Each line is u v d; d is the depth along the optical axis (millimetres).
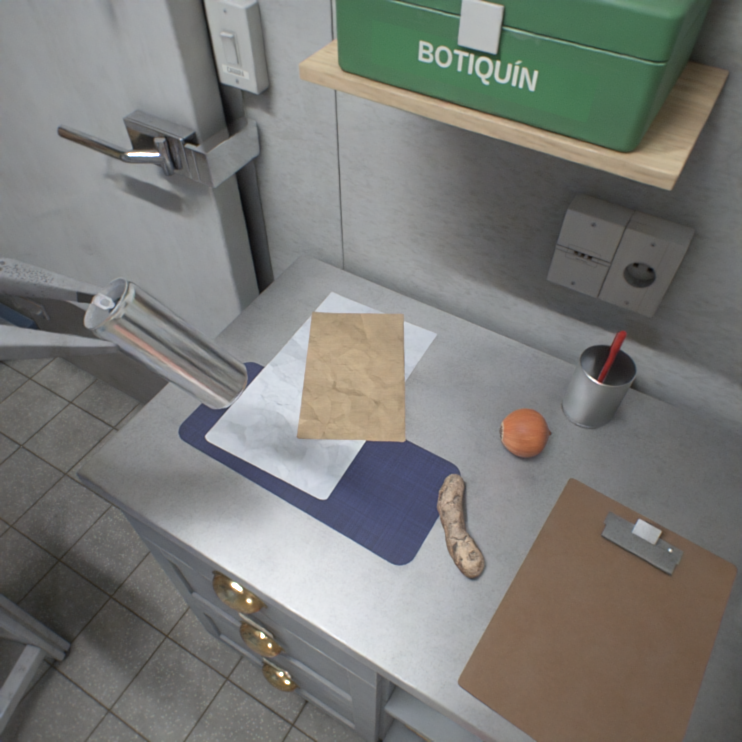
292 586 742
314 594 736
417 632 710
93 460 850
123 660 1526
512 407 916
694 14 475
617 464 855
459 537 748
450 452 865
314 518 799
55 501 1797
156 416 898
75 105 1073
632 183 741
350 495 818
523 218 856
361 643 702
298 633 899
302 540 779
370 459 853
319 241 1117
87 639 1556
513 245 897
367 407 908
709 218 722
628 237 747
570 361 998
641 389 960
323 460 850
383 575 752
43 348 509
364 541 777
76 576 1658
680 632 711
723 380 869
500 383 944
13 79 1117
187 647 1547
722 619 723
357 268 1114
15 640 1442
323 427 883
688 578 751
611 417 888
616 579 749
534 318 974
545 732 645
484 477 840
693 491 830
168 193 1110
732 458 864
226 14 843
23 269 543
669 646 701
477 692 668
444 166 865
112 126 1060
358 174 958
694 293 799
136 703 1465
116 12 871
